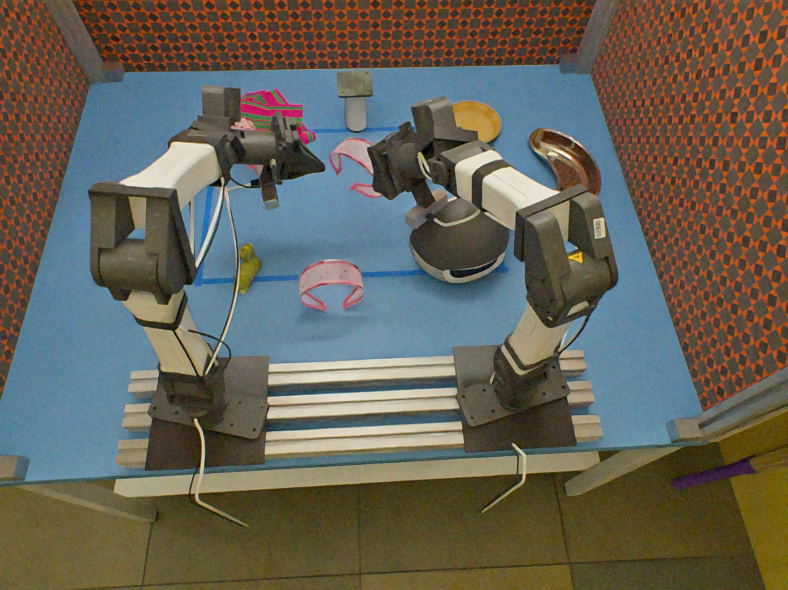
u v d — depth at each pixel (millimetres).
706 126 986
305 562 1548
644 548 1591
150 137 1313
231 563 1542
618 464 1285
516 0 1307
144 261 630
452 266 1052
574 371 1029
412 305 1119
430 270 1089
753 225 878
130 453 932
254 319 1094
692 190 1034
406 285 1141
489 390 979
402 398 985
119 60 1384
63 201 1217
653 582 1550
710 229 986
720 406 917
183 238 656
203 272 1142
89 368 1036
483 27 1364
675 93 1077
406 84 1424
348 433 951
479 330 1096
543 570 1556
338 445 941
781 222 820
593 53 1406
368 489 1646
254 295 1119
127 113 1347
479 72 1453
